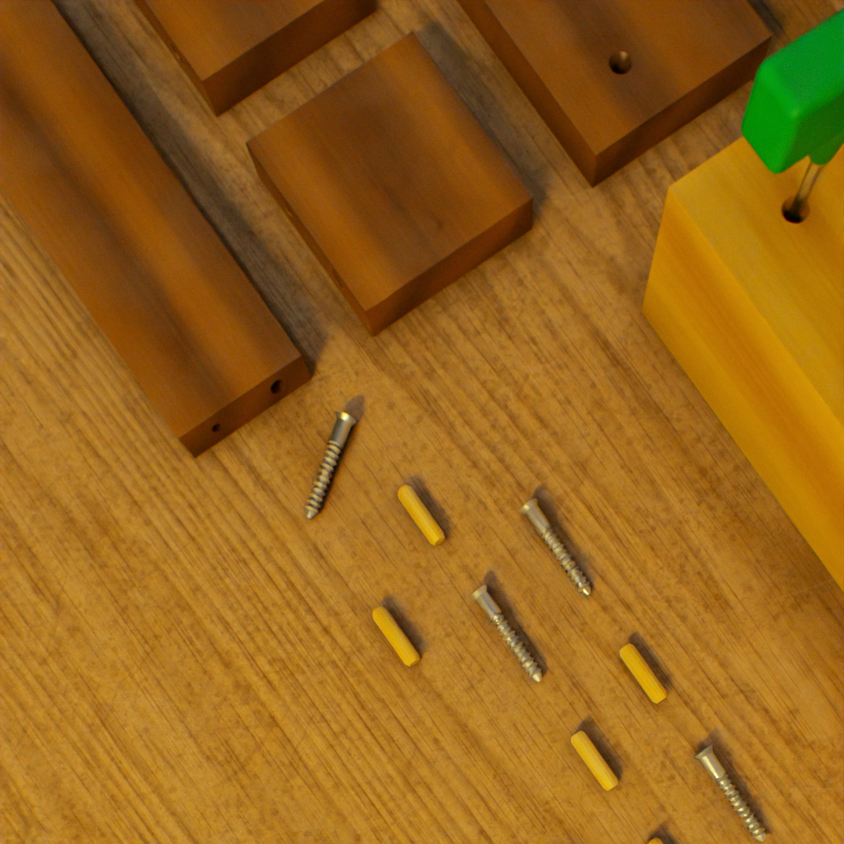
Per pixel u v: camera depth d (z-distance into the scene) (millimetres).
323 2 355
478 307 369
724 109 373
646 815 361
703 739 362
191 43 353
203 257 350
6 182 350
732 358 330
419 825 360
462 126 353
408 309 366
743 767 362
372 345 368
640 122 354
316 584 363
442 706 362
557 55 354
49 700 361
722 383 347
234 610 363
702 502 366
